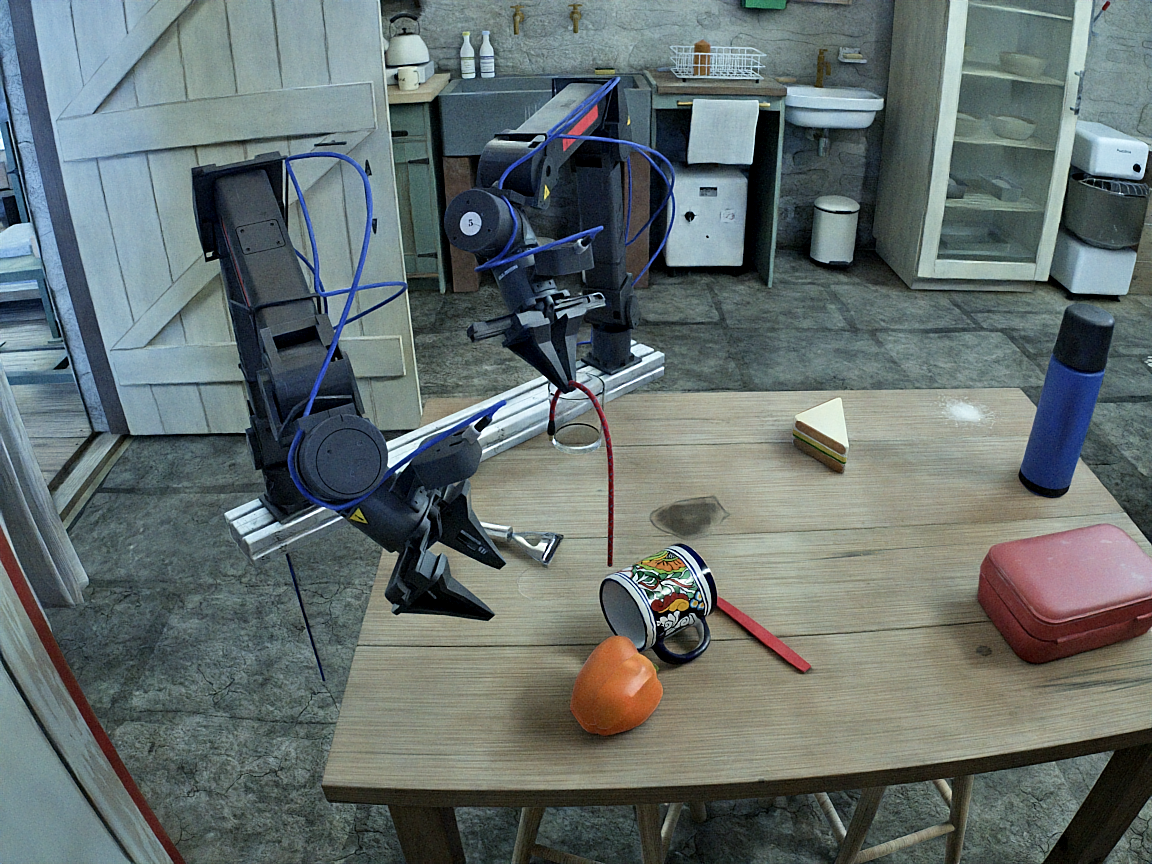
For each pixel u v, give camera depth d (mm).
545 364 880
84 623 1889
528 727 768
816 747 737
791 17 3595
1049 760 724
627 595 887
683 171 3684
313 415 621
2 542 549
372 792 708
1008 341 3239
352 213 2291
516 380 2975
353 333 2482
